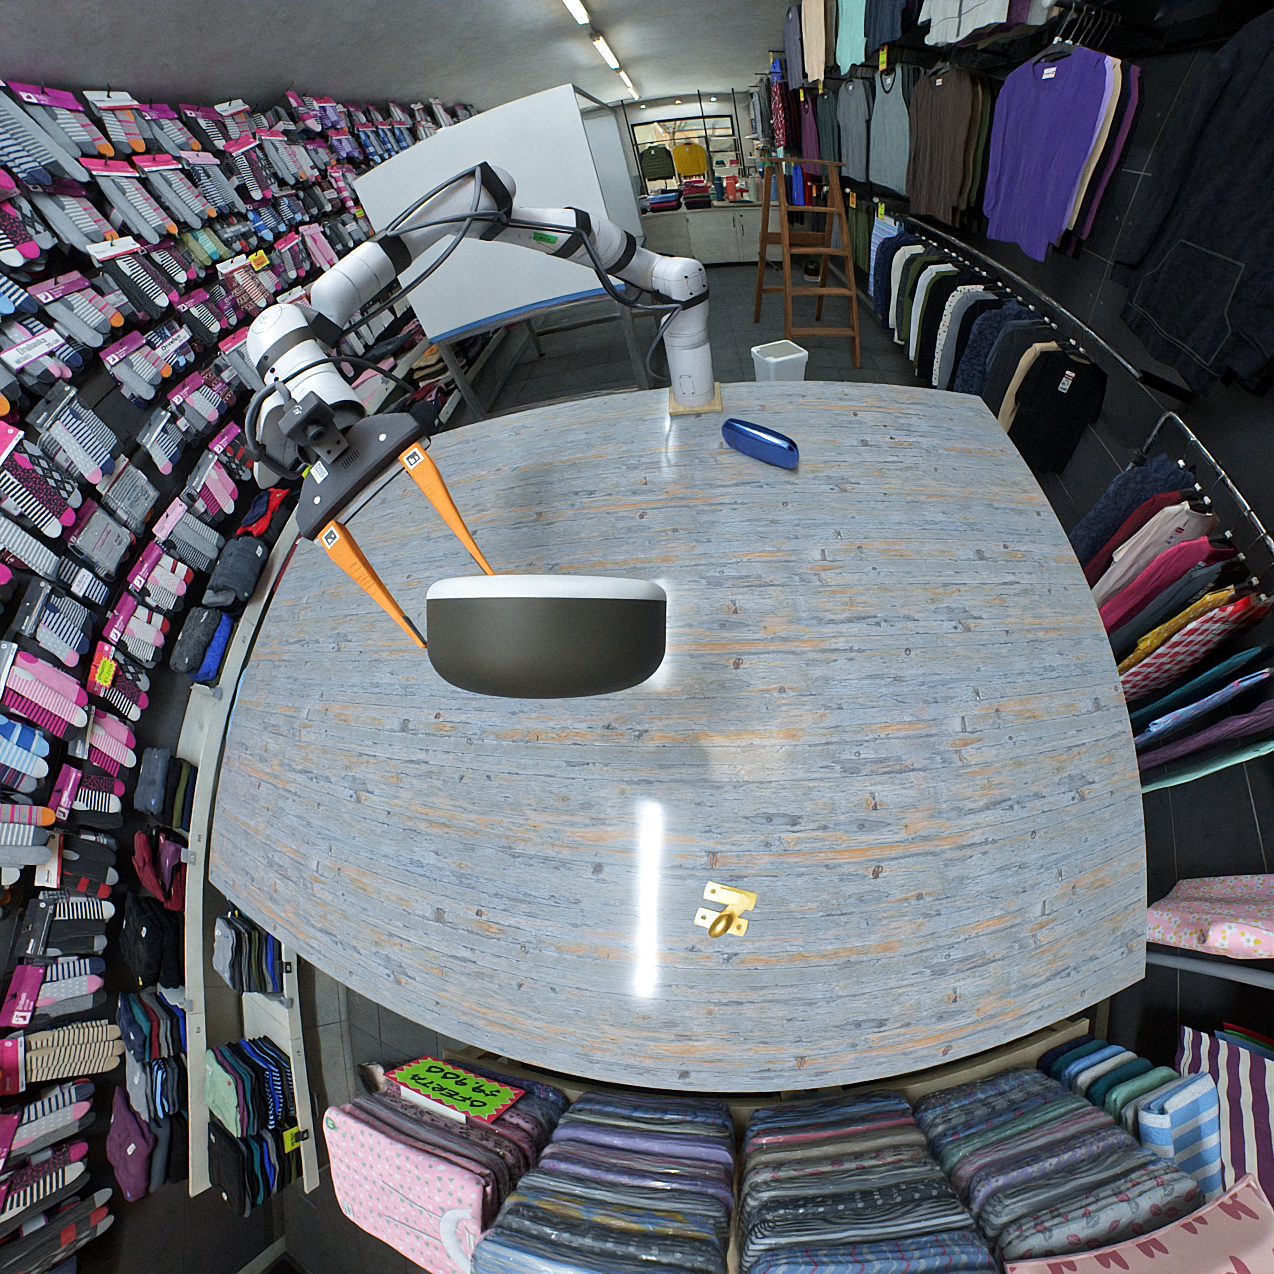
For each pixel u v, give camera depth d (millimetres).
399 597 766
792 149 2060
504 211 351
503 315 1570
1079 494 1001
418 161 772
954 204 758
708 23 881
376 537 877
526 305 1534
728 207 2800
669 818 509
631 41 1099
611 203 1804
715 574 662
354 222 1393
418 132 1332
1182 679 560
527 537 769
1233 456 299
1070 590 532
